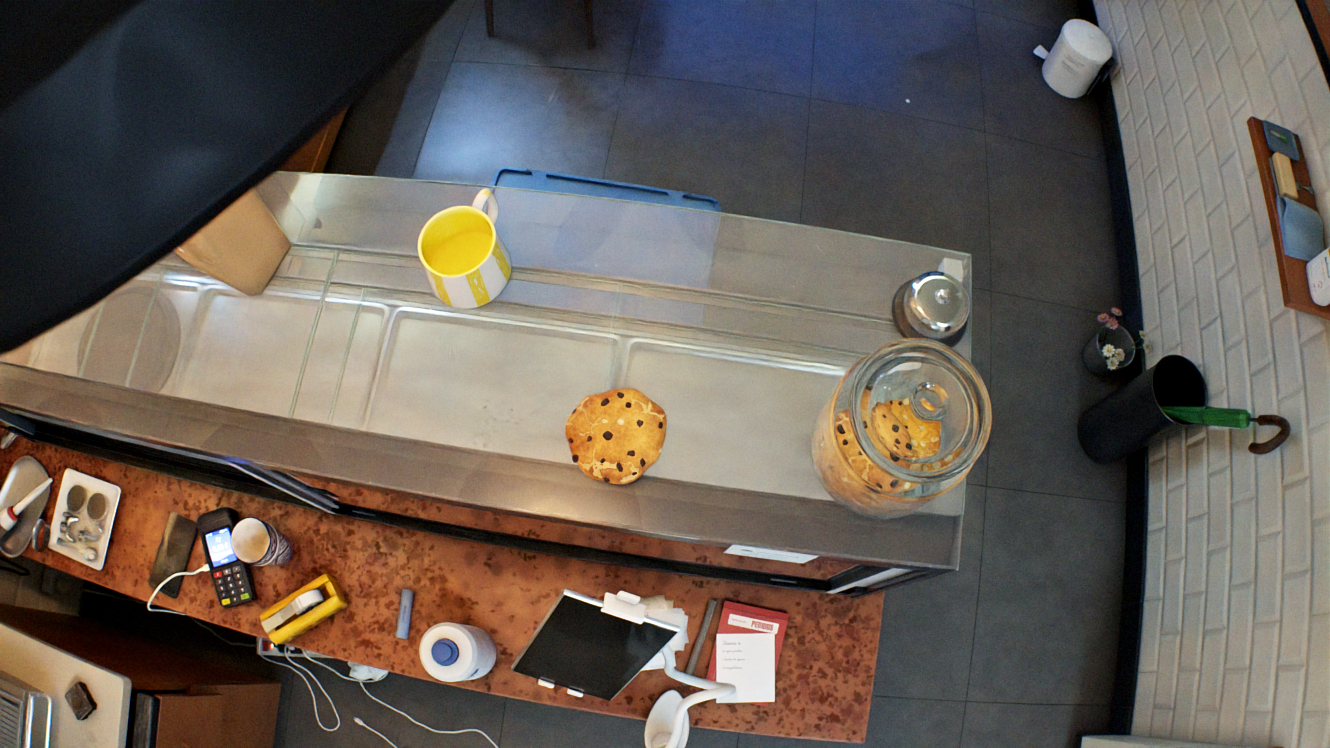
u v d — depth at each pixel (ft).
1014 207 8.157
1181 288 6.642
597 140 8.292
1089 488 7.277
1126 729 6.266
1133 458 7.228
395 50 0.592
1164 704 5.797
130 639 6.012
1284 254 4.412
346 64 0.570
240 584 4.224
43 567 5.837
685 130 8.340
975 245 8.007
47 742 3.650
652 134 8.320
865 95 8.530
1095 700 6.674
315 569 4.358
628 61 8.612
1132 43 7.698
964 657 6.822
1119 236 7.996
